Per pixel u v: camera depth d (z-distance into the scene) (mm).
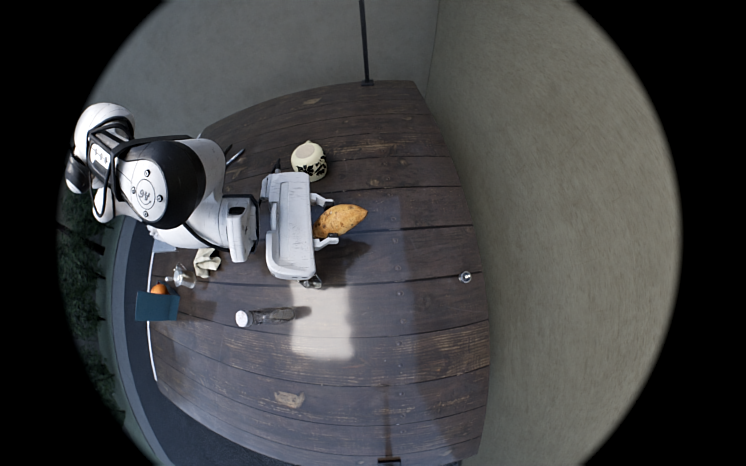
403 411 291
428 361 331
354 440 262
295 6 436
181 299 391
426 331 355
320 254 424
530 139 397
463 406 279
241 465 488
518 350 484
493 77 446
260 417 278
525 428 259
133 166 66
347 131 562
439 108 1041
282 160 536
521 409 338
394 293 387
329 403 304
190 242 192
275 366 336
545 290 401
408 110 595
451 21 466
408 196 464
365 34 437
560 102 220
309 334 364
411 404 296
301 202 296
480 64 477
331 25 632
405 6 501
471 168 834
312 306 385
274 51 728
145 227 1470
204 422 232
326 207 334
